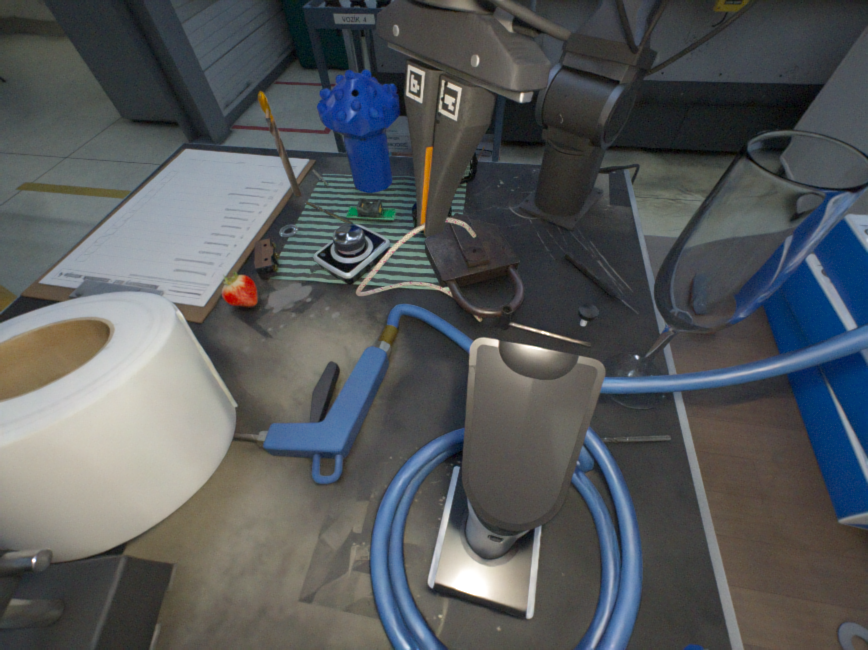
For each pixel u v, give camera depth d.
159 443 0.242
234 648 0.248
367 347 0.360
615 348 0.375
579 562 0.270
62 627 0.213
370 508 0.295
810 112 1.917
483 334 0.389
